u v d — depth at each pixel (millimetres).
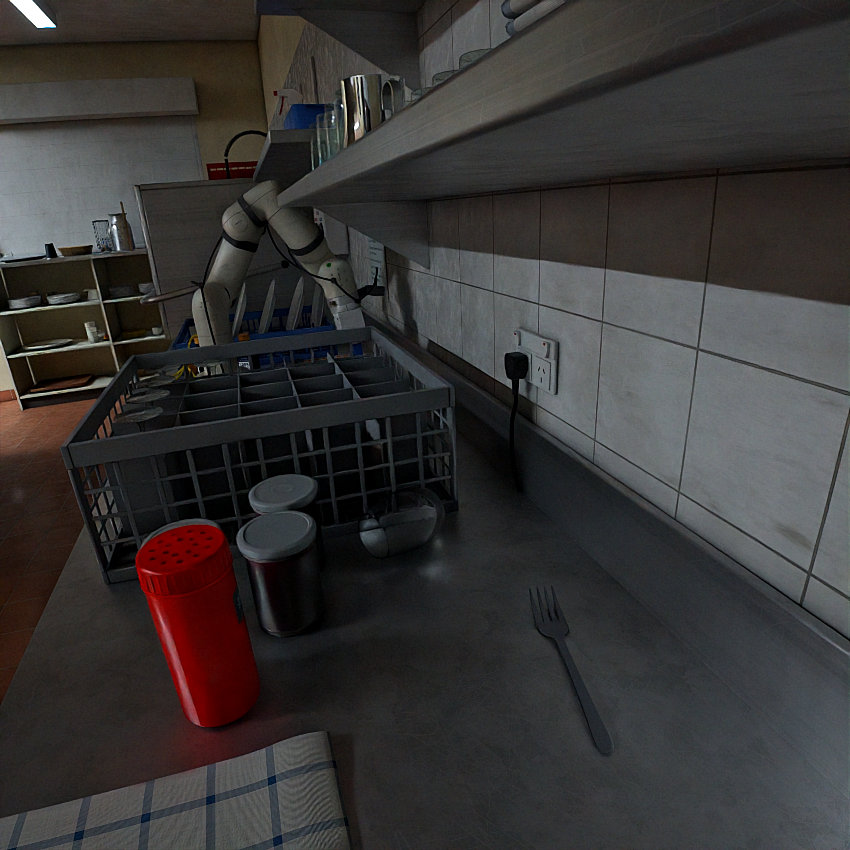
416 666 554
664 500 579
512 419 833
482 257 919
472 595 653
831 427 386
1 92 3867
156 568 432
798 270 391
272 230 2201
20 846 385
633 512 609
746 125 186
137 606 662
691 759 439
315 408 712
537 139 210
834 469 389
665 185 502
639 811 402
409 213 1132
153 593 436
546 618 605
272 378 1068
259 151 4736
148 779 446
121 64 4203
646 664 537
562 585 660
